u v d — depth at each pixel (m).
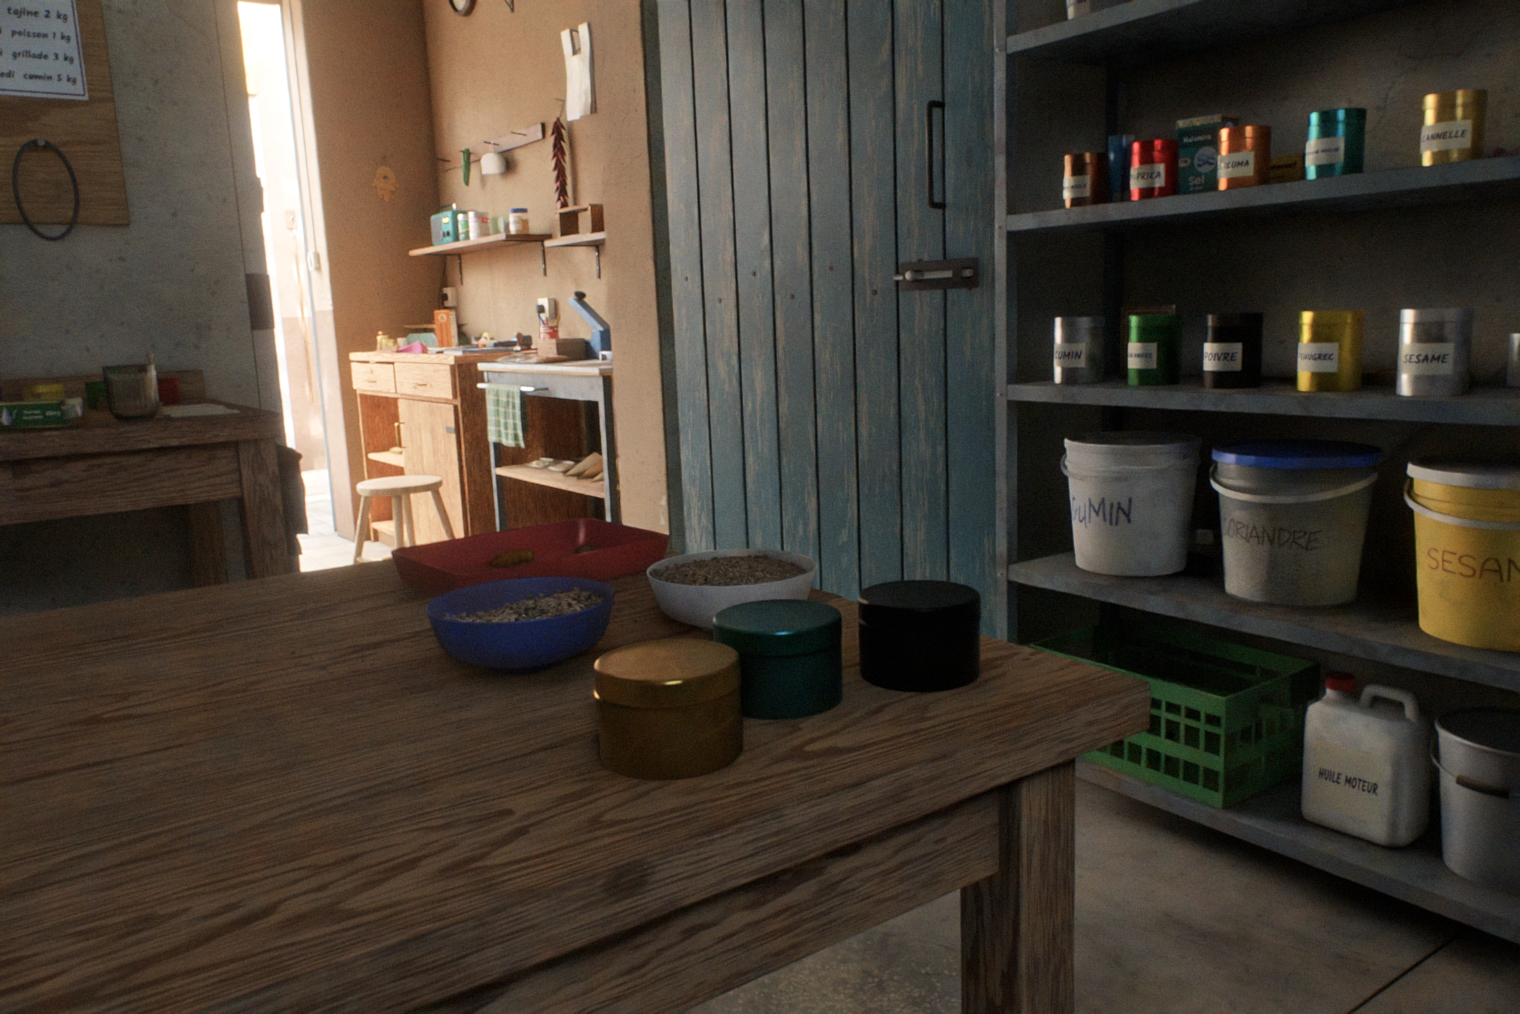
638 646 0.600
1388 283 1.986
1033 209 2.589
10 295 2.273
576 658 0.755
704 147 2.896
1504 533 1.612
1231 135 1.890
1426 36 1.888
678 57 2.917
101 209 2.331
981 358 2.382
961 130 2.338
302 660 0.773
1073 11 2.087
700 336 3.011
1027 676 0.683
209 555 2.454
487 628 0.687
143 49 2.356
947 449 2.486
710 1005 1.690
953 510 2.492
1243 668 2.309
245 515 1.958
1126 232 2.383
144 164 2.380
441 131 5.334
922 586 0.705
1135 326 2.079
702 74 2.863
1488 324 1.868
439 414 4.397
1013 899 0.669
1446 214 1.898
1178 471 2.128
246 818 0.528
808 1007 1.676
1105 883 1.999
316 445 8.228
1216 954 1.772
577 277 4.423
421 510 4.712
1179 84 2.258
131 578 2.453
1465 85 1.851
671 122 2.972
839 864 0.599
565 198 4.370
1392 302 1.985
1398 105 1.936
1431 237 1.921
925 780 0.567
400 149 5.328
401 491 3.981
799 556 0.845
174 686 0.727
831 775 0.549
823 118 2.598
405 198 5.367
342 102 5.158
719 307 2.942
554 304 4.605
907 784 0.560
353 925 0.429
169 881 0.469
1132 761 2.200
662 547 0.992
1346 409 1.709
